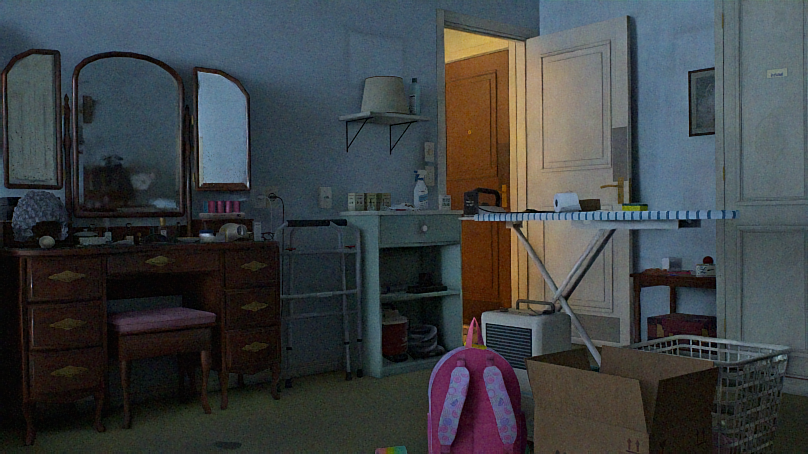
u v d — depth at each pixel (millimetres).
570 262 5261
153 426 3317
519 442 2512
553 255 5369
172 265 3474
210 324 3497
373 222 4255
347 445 3002
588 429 2199
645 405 2398
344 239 4462
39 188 3363
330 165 4461
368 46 4633
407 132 4829
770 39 3751
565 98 5264
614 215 2772
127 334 3258
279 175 4247
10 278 3154
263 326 3721
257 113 4160
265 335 3695
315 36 4393
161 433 3206
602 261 5066
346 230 4446
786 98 3700
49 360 3079
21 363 3056
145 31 3768
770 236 3771
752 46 3818
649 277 4468
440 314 4759
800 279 3668
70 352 3119
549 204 5395
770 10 3748
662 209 4906
